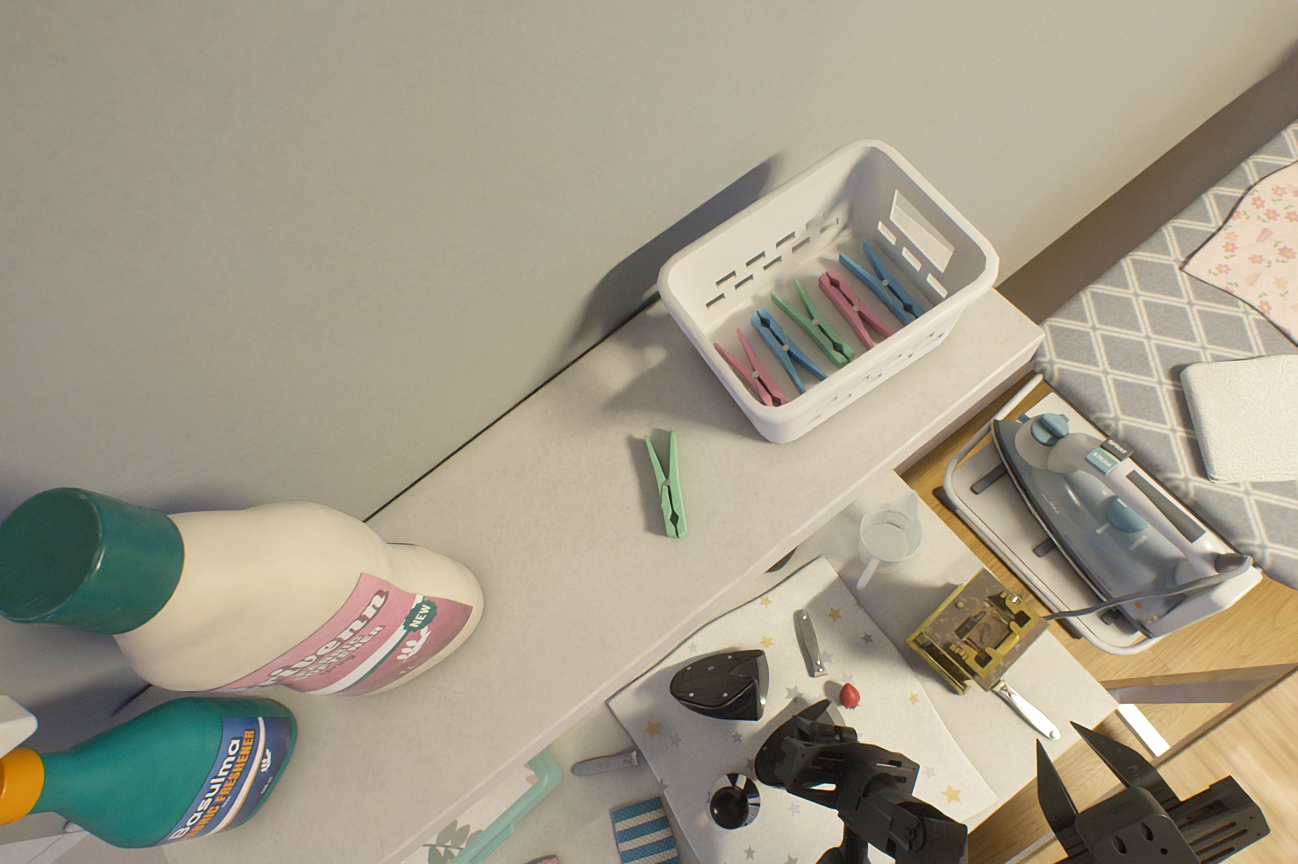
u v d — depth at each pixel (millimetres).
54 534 266
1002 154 763
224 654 333
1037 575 894
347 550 354
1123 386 921
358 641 401
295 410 421
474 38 320
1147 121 975
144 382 348
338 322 392
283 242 337
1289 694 898
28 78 238
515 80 347
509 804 861
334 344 402
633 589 492
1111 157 996
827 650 912
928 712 869
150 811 405
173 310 329
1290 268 927
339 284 374
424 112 331
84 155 264
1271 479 854
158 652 314
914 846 613
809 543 958
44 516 270
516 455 538
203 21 255
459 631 478
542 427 541
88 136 260
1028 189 890
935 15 511
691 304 506
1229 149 1410
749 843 861
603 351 552
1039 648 873
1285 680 903
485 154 368
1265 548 838
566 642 489
